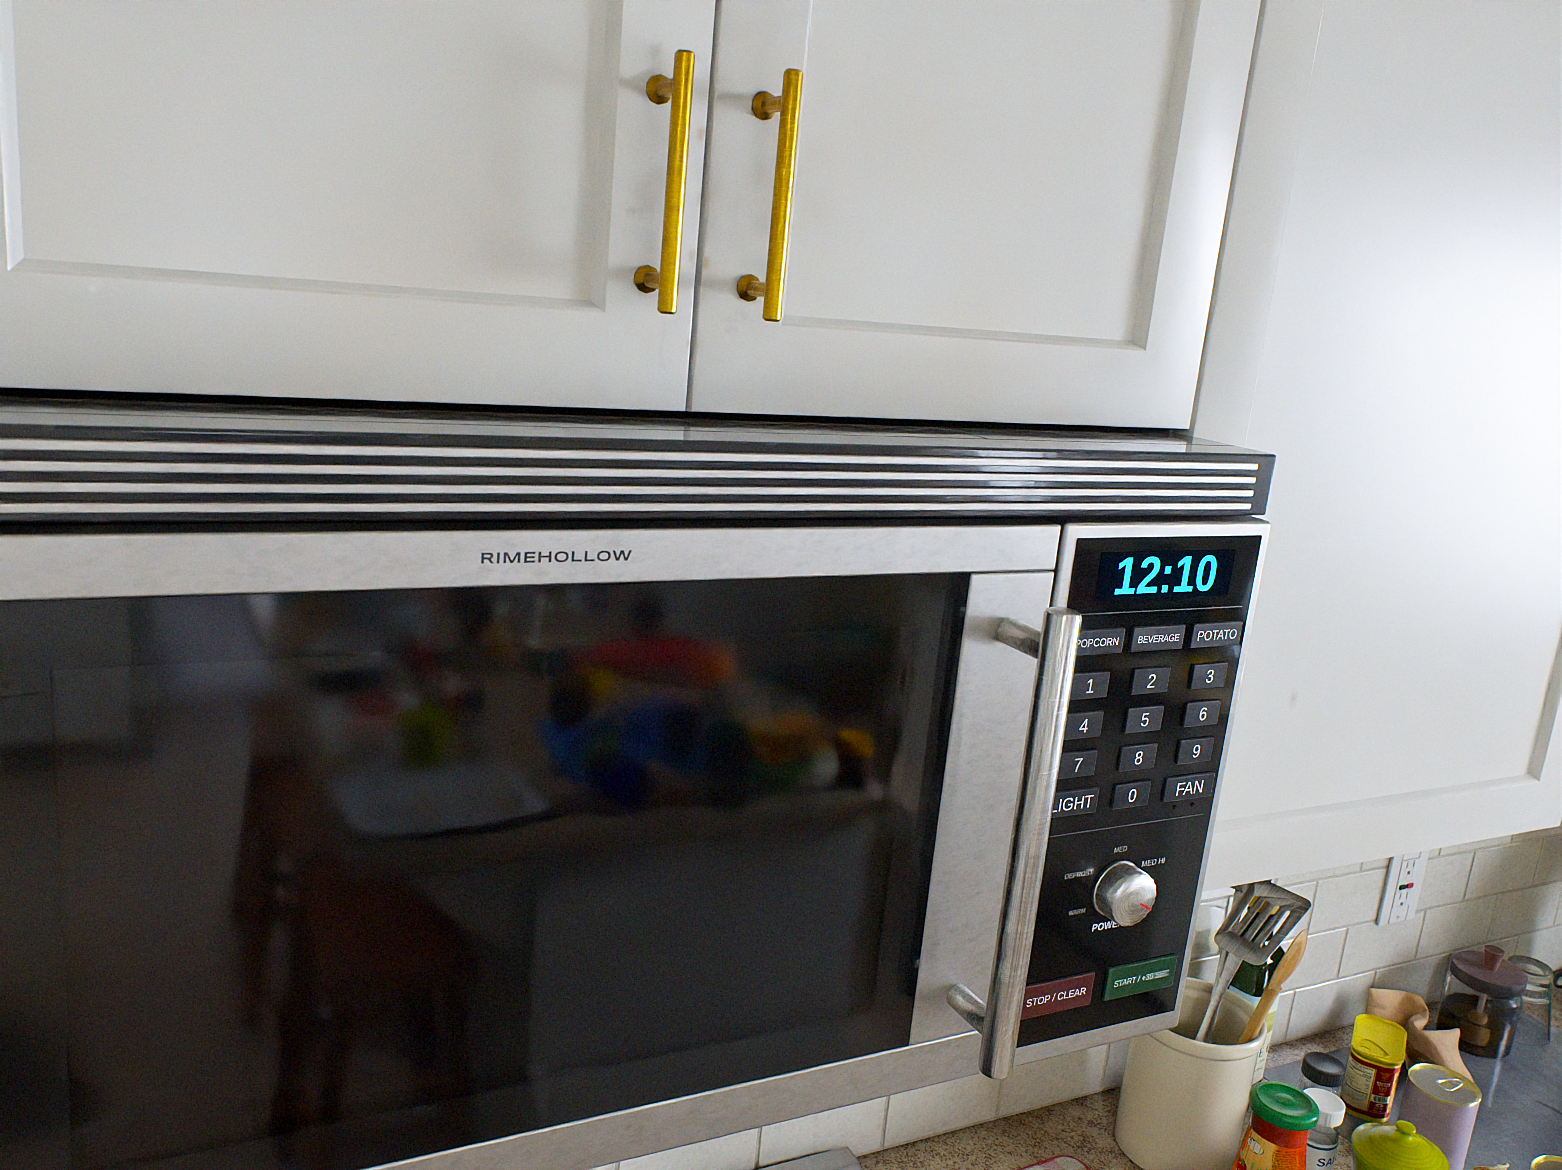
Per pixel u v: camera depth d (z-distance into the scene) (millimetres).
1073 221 825
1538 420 1088
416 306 649
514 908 683
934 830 781
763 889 753
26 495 524
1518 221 1013
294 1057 649
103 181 583
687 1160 1280
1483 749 1173
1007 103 781
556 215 677
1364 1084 1523
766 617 689
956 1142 1425
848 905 785
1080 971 868
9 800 545
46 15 558
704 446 653
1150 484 794
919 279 785
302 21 602
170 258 602
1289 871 1079
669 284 668
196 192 600
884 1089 816
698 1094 751
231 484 554
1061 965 858
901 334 780
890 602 723
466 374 669
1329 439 980
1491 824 1195
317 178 622
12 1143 582
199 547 553
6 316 572
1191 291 872
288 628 579
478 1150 692
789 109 673
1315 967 1665
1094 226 833
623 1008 730
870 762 765
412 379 658
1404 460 1025
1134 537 791
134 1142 623
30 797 549
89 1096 608
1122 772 838
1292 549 993
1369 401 989
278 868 620
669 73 677
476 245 663
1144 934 887
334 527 584
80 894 582
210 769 594
